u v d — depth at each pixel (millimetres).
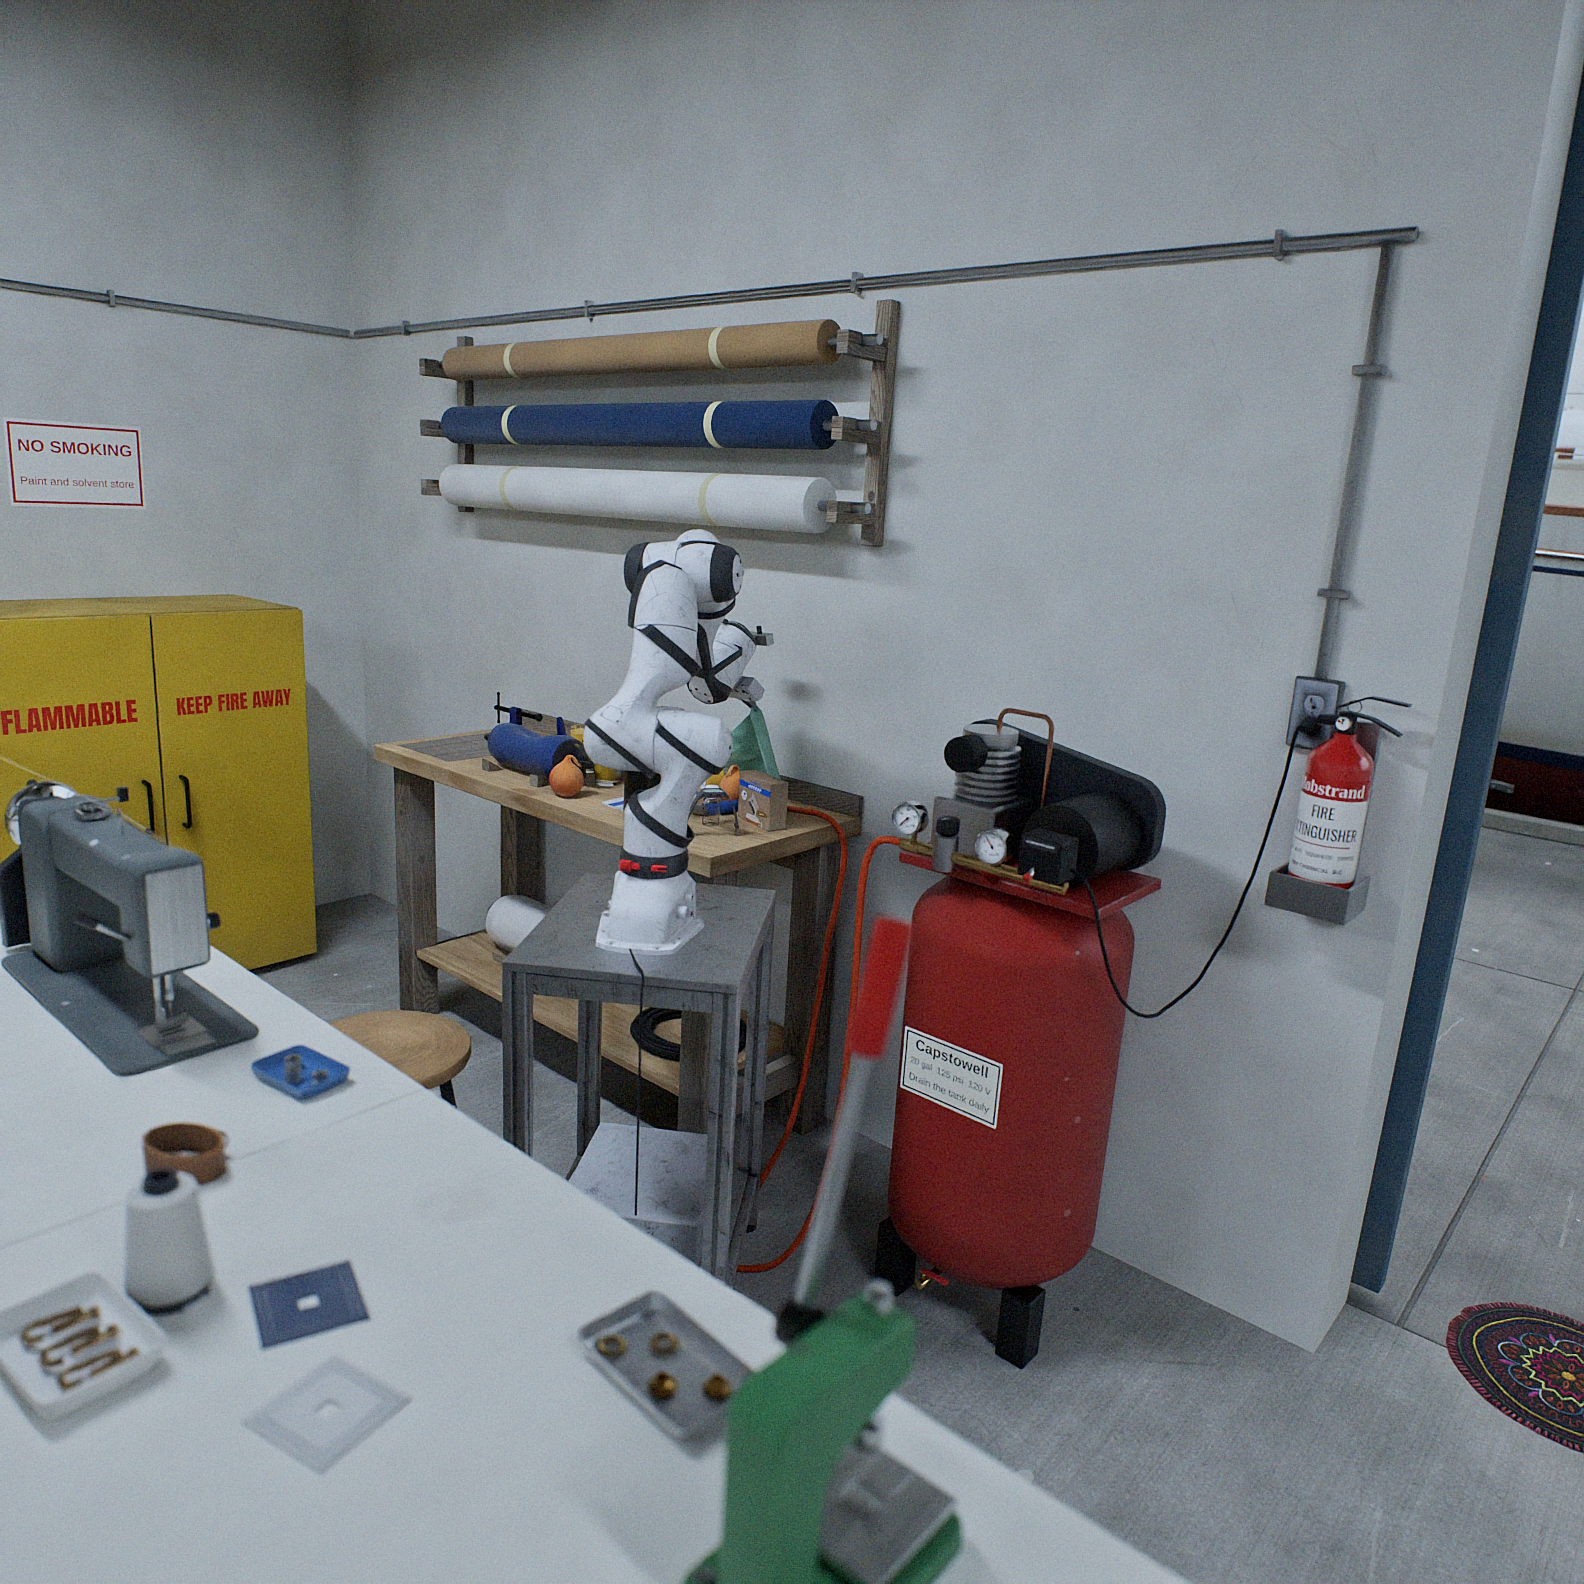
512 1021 1902
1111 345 2148
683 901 2028
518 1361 980
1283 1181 2157
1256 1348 2170
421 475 3700
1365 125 1820
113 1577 761
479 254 3346
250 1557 784
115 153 3216
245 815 3403
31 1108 1317
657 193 2849
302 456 3792
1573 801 6315
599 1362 969
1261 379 1981
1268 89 1905
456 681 3733
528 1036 1926
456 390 3512
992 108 2234
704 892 2256
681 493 2714
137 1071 1404
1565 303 1867
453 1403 930
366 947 3806
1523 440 1933
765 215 2638
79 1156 1231
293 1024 1560
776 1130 2843
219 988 1655
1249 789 2097
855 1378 727
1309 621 1987
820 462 2636
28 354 3158
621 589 3144
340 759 4110
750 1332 1032
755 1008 2316
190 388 3491
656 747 1952
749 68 2607
